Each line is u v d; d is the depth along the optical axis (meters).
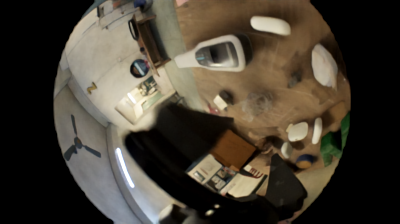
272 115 0.204
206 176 3.403
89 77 1.022
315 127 0.077
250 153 0.357
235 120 0.365
